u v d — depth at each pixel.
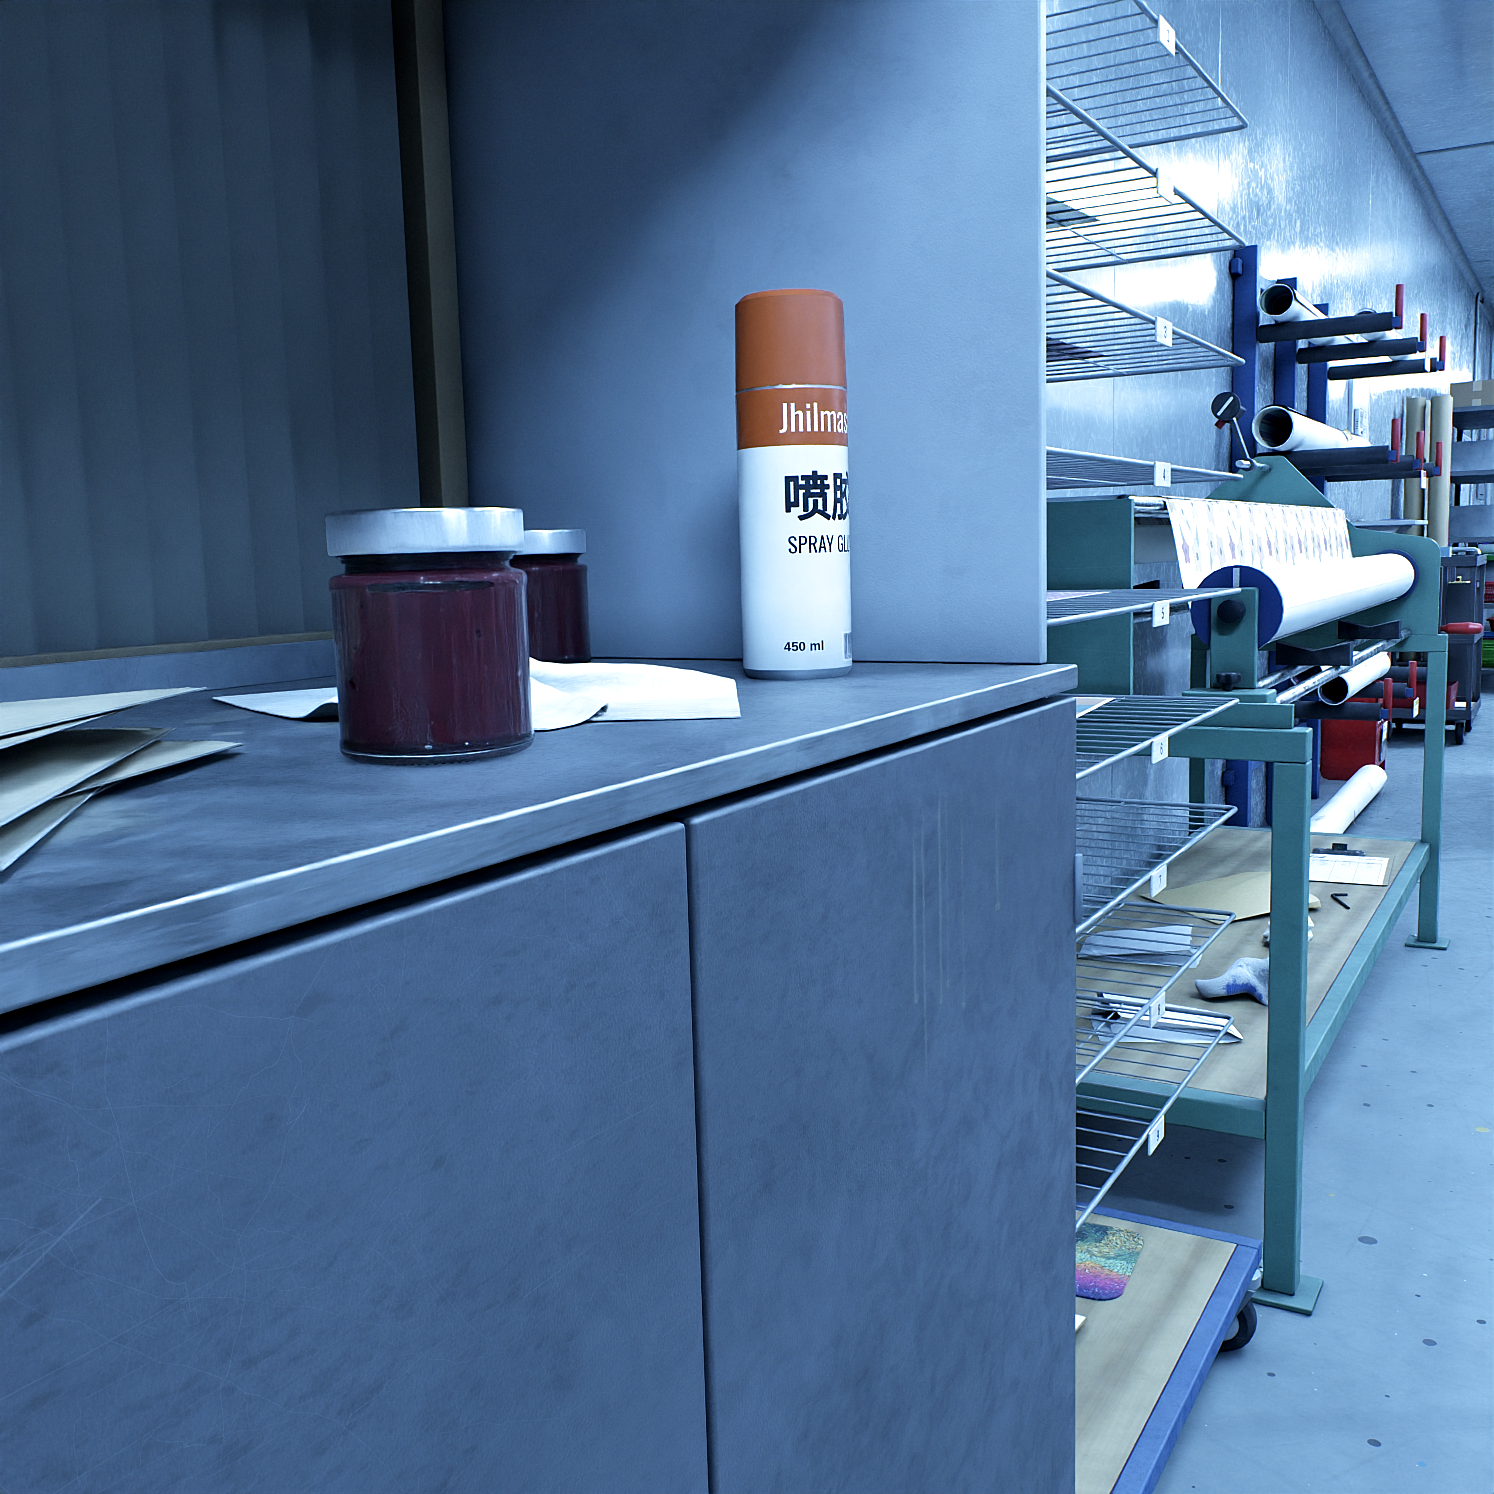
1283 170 4.642
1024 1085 0.840
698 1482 0.540
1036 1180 0.867
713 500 1.001
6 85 0.794
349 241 1.005
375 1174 0.387
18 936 0.298
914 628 0.935
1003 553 0.898
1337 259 5.616
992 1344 0.812
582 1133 0.467
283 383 0.952
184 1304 0.335
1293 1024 1.793
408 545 0.513
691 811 0.533
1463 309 10.428
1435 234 8.607
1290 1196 1.823
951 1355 0.758
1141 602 1.315
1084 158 2.915
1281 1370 1.689
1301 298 4.003
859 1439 0.663
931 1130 0.721
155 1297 0.328
